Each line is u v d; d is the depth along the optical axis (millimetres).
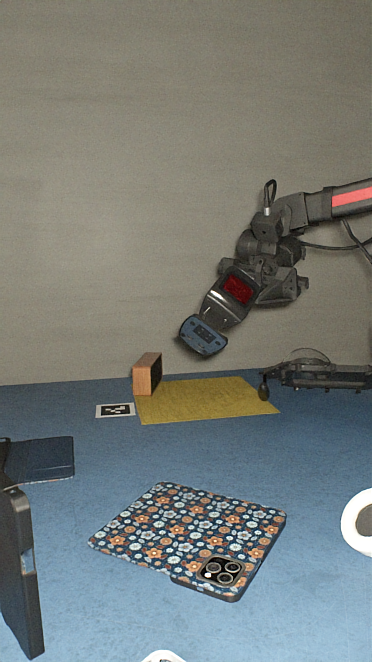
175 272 2117
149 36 1927
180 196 2065
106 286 2065
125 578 507
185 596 479
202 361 2215
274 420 951
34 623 393
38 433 904
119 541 550
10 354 2029
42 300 2019
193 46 1969
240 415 980
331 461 769
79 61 1889
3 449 824
